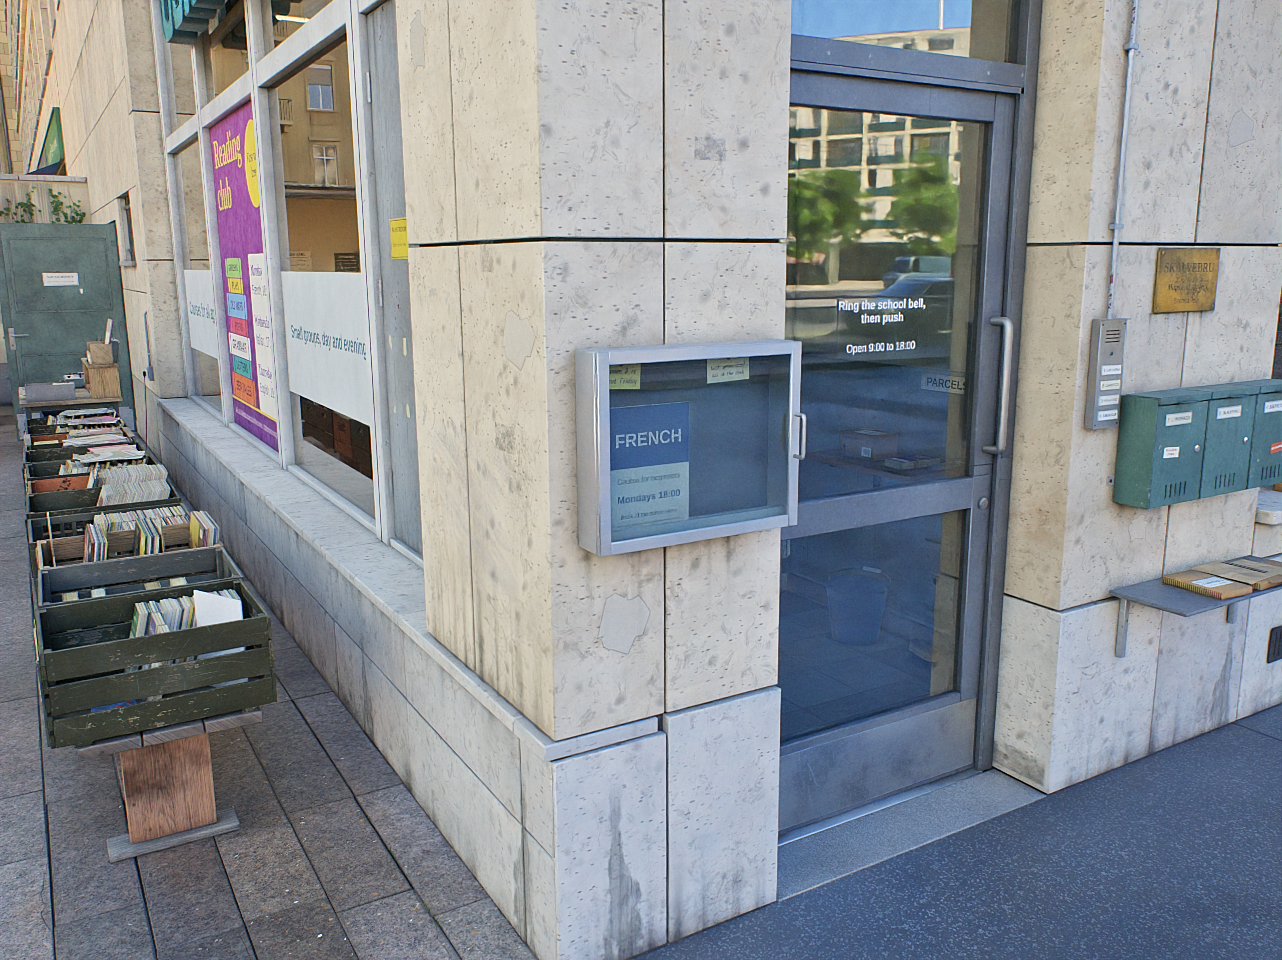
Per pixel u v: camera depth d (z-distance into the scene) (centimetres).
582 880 248.6
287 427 557.2
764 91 238.6
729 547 255.8
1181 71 313.7
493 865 280.4
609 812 249.3
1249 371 359.7
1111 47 296.1
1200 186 328.6
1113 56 297.1
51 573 348.5
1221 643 378.0
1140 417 319.9
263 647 302.4
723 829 268.7
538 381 225.9
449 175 257.3
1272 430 349.9
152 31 816.8
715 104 232.6
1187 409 322.8
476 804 287.0
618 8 217.0
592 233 222.6
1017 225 319.0
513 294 232.3
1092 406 314.8
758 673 267.6
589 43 215.0
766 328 250.3
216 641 294.6
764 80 238.1
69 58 1361.2
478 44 233.6
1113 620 341.1
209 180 680.4
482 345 251.1
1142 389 330.3
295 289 517.6
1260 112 337.3
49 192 1306.8
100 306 1051.5
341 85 923.1
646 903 259.9
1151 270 322.5
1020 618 340.7
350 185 941.5
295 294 518.7
